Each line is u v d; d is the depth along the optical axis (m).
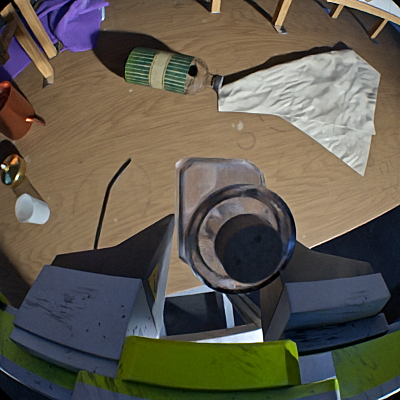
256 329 0.446
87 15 0.475
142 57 0.372
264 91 0.450
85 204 0.400
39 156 0.410
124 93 0.438
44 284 0.065
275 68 0.454
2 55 0.210
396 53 0.534
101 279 0.070
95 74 0.445
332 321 0.062
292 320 0.061
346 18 0.537
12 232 0.382
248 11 0.499
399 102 0.485
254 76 0.450
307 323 0.062
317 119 0.447
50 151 0.413
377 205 0.427
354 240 1.308
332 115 0.452
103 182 0.408
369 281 0.064
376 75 0.492
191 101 0.441
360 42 0.516
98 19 0.471
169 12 0.486
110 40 0.463
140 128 0.427
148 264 0.080
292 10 0.515
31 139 0.415
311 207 0.418
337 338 0.058
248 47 0.473
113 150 0.418
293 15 0.510
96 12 0.477
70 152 0.414
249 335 0.440
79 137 0.420
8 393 0.952
